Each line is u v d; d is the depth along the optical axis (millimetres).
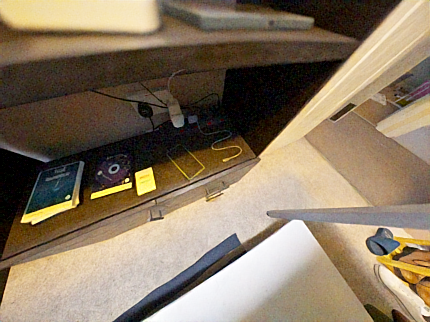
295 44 92
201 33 74
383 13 99
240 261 397
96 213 283
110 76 62
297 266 397
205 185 373
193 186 343
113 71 60
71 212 279
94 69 56
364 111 1438
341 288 369
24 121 271
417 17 255
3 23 74
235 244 598
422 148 1144
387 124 1160
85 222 271
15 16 50
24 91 51
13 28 67
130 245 572
